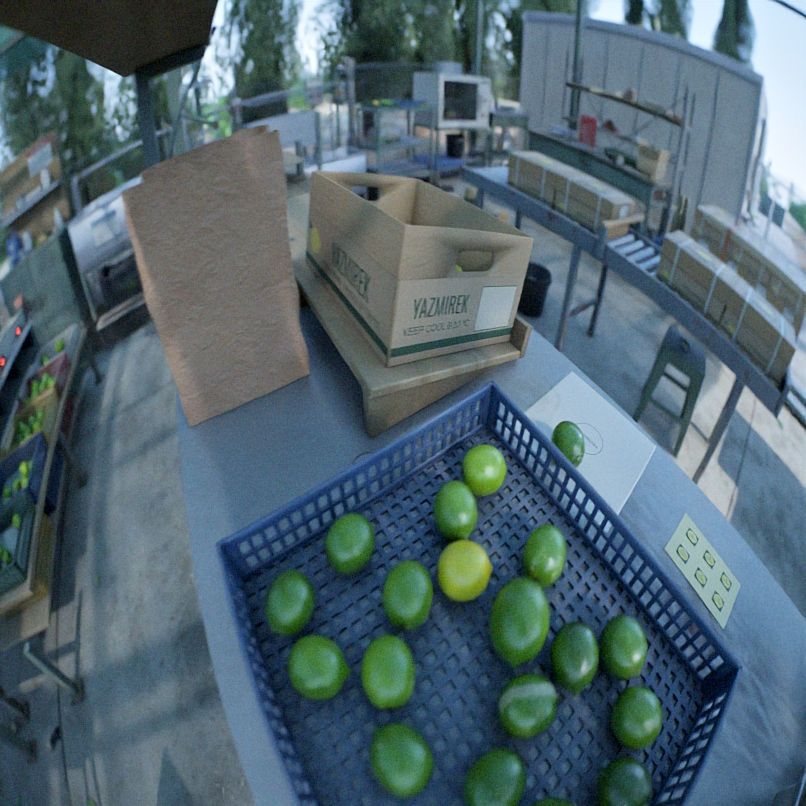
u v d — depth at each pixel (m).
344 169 3.767
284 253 0.536
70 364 1.512
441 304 0.547
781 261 1.772
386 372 0.531
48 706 0.656
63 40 0.128
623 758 0.234
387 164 4.549
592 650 0.301
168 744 0.782
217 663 0.335
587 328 2.396
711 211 2.192
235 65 4.736
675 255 1.333
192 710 0.885
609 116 4.109
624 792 0.203
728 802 0.178
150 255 0.410
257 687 0.271
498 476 0.464
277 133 0.440
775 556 1.127
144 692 0.873
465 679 0.346
